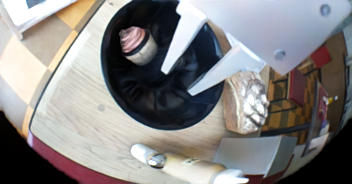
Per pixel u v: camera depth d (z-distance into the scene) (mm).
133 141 238
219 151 298
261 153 212
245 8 82
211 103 288
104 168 167
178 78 364
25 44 691
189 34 122
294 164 700
